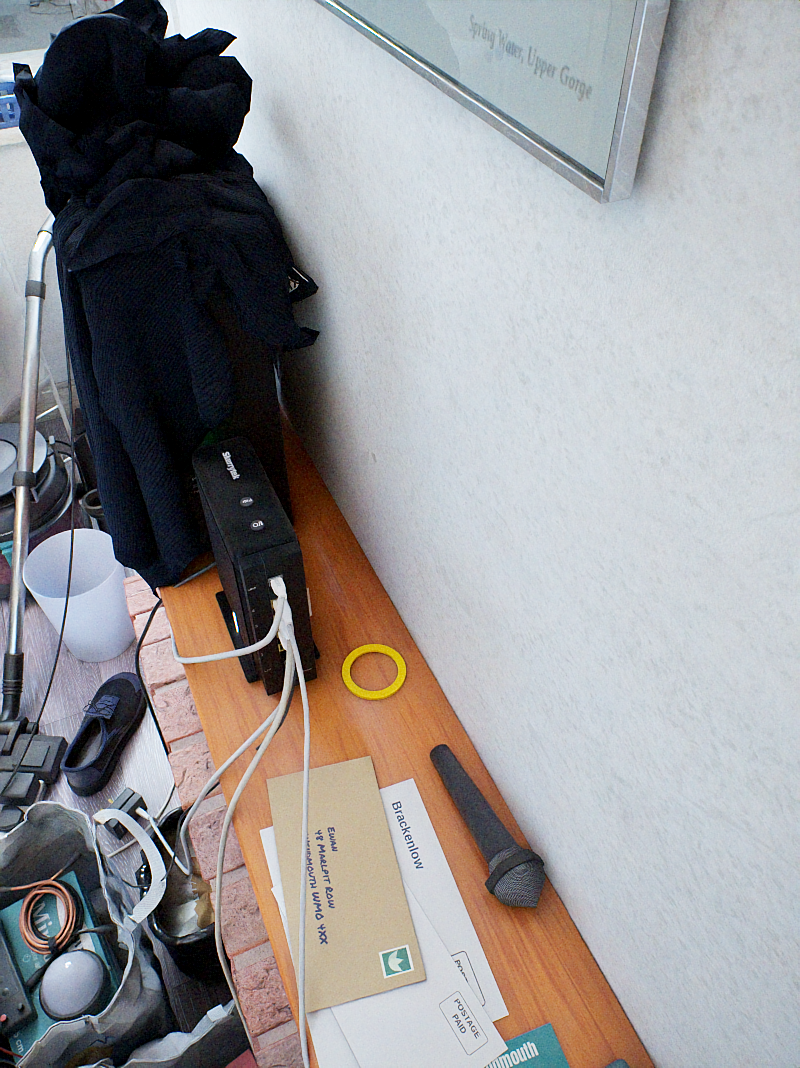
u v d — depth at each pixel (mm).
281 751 871
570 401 492
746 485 373
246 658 938
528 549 607
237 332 862
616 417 452
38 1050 1099
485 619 733
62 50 742
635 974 655
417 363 703
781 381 336
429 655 933
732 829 466
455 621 812
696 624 440
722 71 317
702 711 459
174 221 765
